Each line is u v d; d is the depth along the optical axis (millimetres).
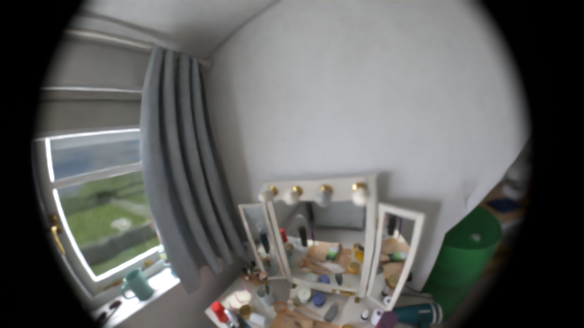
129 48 316
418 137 271
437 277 303
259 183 579
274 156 516
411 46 225
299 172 474
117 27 193
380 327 156
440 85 209
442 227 239
